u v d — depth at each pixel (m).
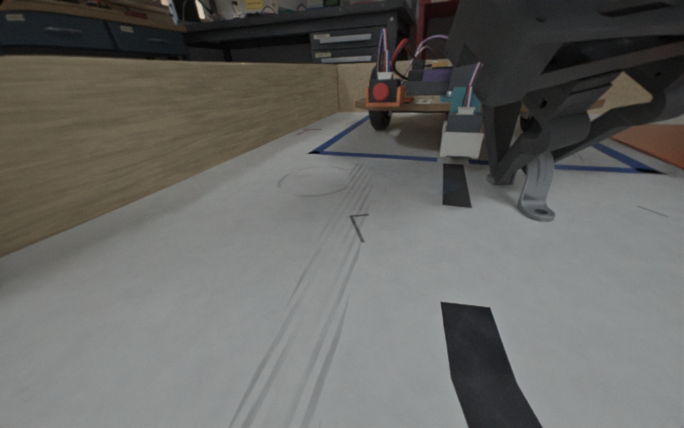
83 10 1.156
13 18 0.965
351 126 0.429
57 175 0.157
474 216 0.160
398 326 0.094
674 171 0.210
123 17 1.296
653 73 0.116
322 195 0.196
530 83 0.087
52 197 0.157
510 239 0.138
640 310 0.096
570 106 0.104
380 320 0.097
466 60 0.101
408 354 0.085
